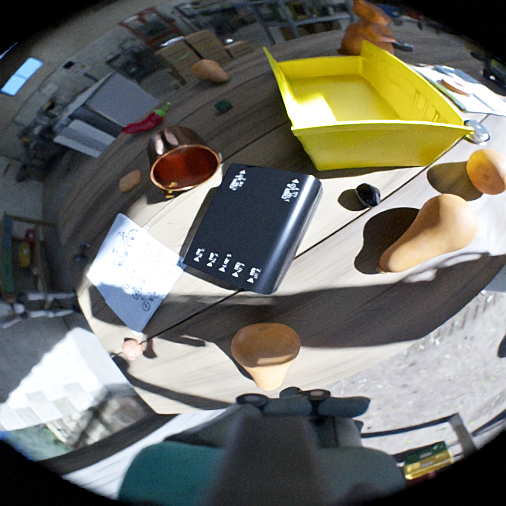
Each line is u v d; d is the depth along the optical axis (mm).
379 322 184
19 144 2061
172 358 269
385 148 155
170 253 265
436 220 130
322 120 227
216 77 289
